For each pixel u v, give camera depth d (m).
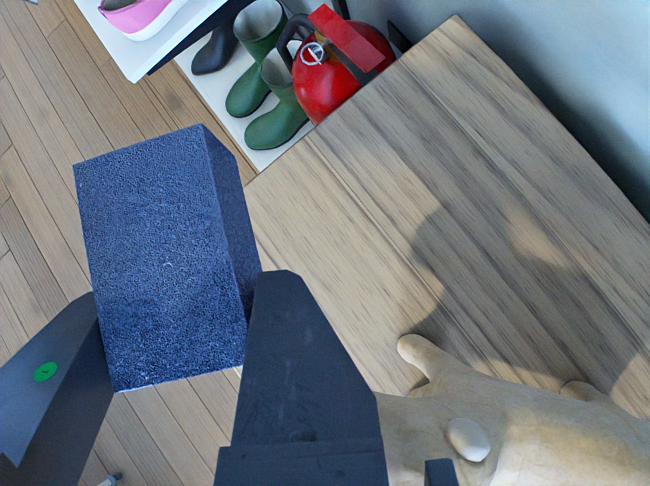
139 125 1.461
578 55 0.324
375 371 0.349
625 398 0.310
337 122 0.371
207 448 1.328
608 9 0.262
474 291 0.339
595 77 0.324
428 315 0.344
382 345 0.350
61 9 1.580
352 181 0.364
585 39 0.303
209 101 1.325
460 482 0.156
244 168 1.373
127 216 0.145
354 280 0.358
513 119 0.343
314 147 0.373
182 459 1.341
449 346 0.339
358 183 0.363
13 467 0.095
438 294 0.344
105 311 0.142
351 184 0.364
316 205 0.369
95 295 0.143
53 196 1.512
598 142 0.384
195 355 0.138
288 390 0.109
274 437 0.098
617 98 0.318
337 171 0.367
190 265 0.141
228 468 0.086
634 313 0.314
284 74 1.116
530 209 0.335
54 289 1.481
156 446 1.362
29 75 1.584
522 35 0.372
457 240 0.345
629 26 0.257
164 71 1.460
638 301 0.314
